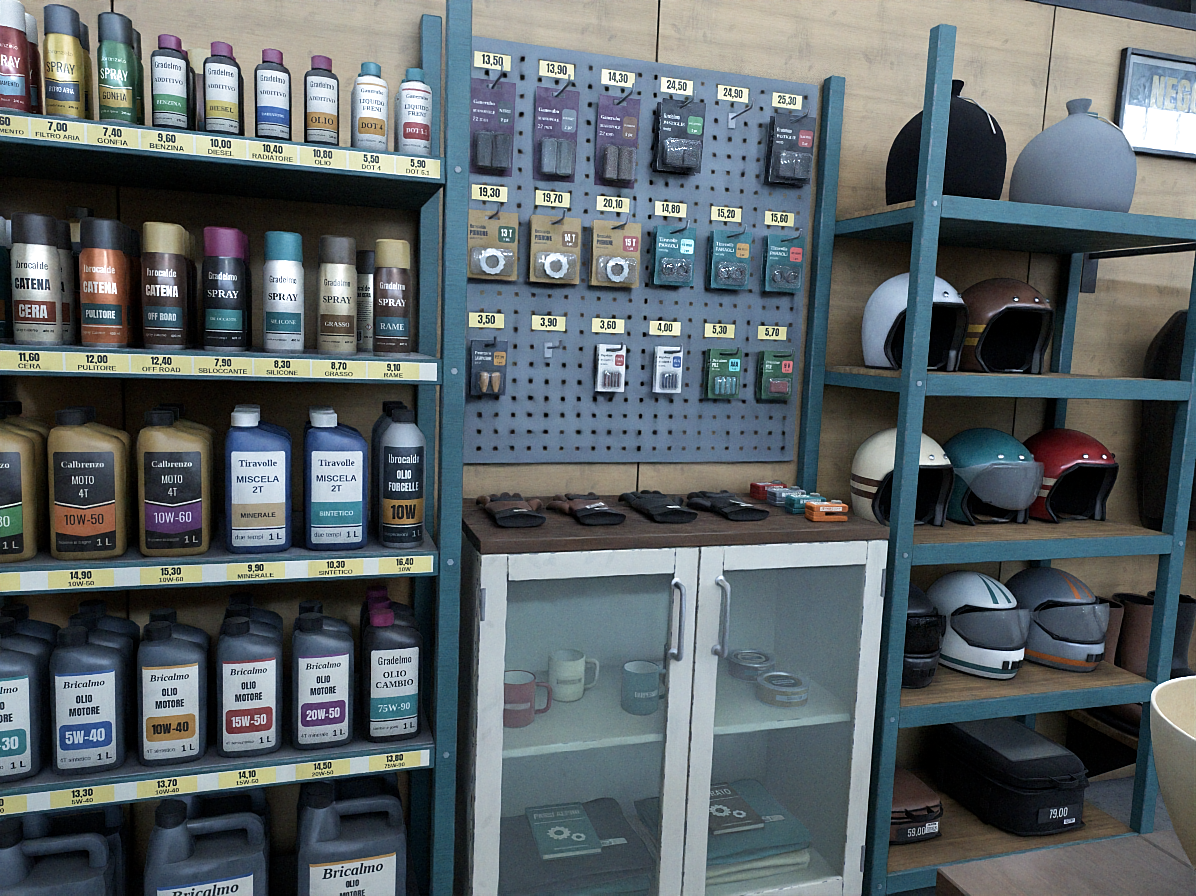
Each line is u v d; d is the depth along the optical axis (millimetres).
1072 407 2529
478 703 1647
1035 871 570
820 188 2174
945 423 2403
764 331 2185
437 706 1639
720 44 2077
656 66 2020
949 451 2194
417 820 2037
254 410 1590
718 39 2074
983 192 1941
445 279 1549
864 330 2102
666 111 1991
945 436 2409
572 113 1959
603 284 2003
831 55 2166
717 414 2175
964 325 2054
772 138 2111
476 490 2030
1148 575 2697
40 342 1398
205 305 1474
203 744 1558
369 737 1640
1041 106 2370
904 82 2237
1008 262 2401
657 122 2020
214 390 1835
